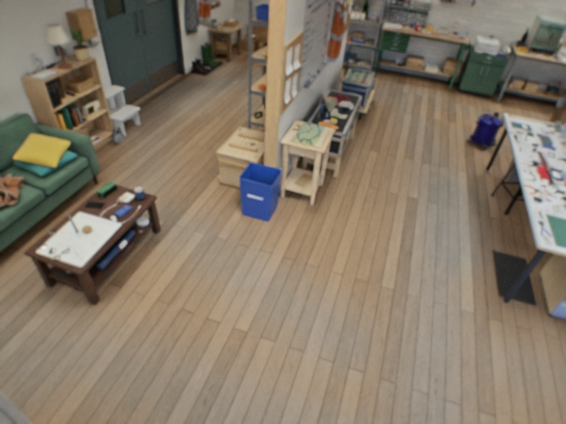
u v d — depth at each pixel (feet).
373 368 9.004
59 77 13.261
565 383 8.916
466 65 21.802
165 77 20.941
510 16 20.790
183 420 7.866
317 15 12.585
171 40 20.545
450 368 9.097
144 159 15.183
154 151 15.672
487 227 13.210
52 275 9.957
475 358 9.332
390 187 14.694
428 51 23.347
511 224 13.415
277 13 9.646
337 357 9.173
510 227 13.284
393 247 12.183
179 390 8.340
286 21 9.898
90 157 12.832
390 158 16.329
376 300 10.544
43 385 8.203
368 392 8.552
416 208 13.791
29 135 12.284
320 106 15.294
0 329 9.150
